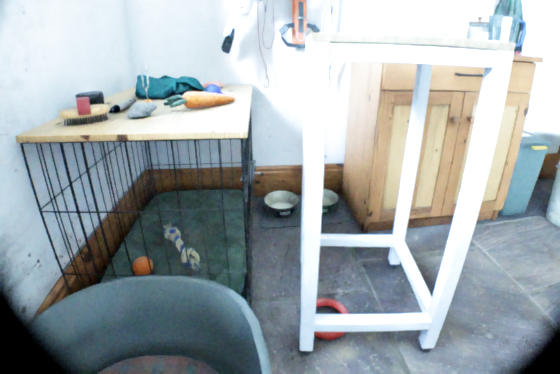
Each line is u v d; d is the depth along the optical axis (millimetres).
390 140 1157
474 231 1303
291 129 1529
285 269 1088
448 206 1287
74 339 603
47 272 704
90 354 629
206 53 1364
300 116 1512
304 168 970
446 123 1165
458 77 1101
